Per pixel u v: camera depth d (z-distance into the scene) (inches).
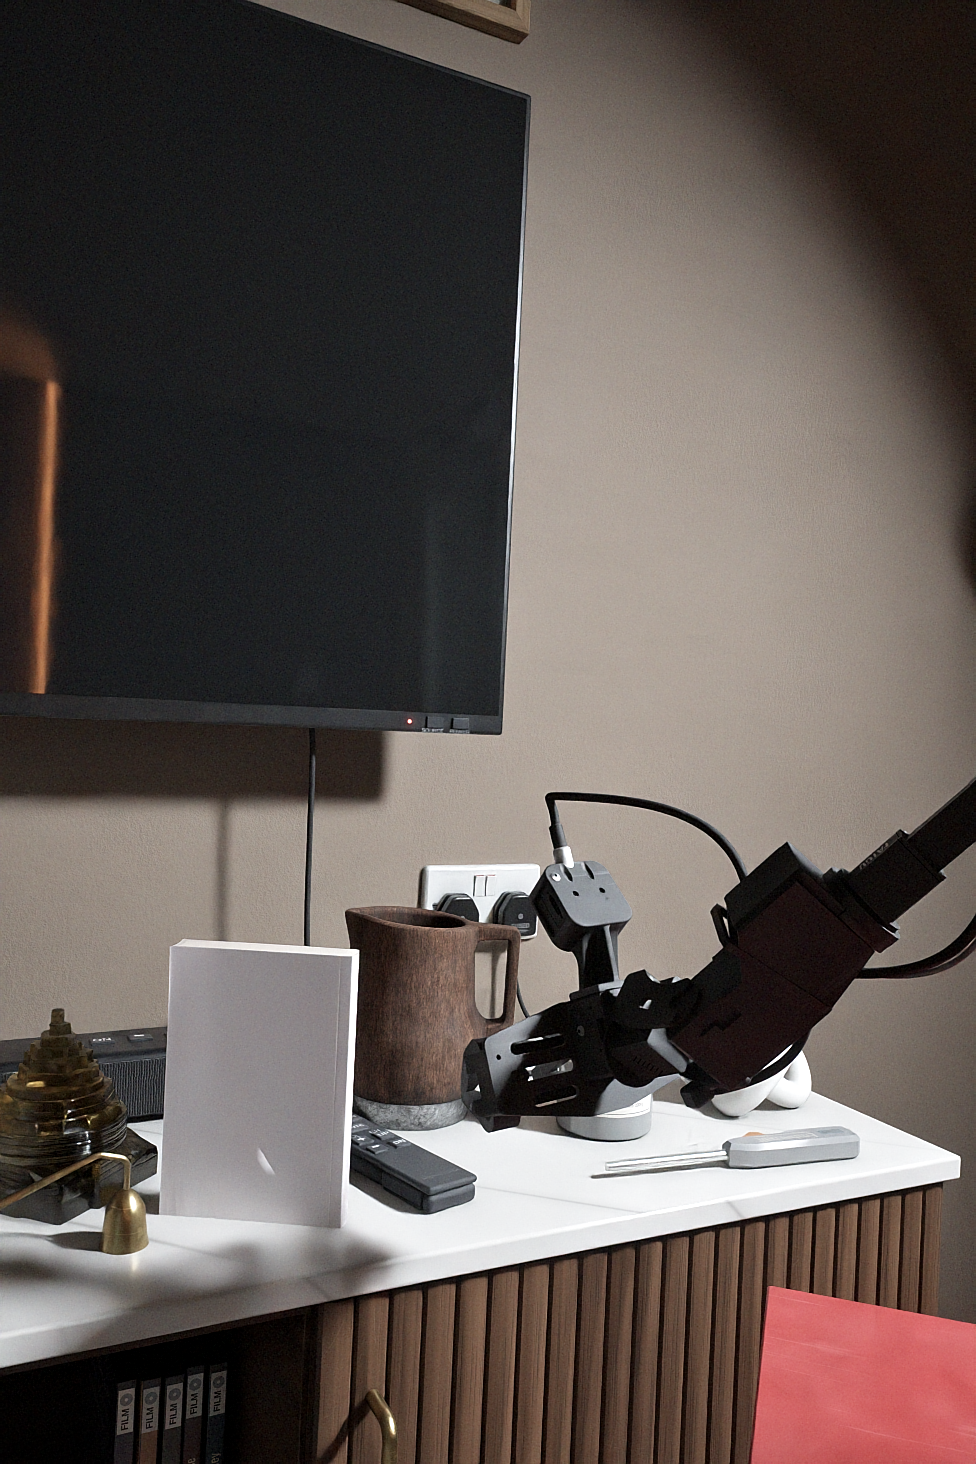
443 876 49.65
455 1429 30.73
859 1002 61.40
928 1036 63.82
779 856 22.32
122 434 38.90
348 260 42.31
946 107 62.08
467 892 50.20
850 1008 61.12
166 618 39.75
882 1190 37.19
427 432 43.95
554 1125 39.85
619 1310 32.93
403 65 43.04
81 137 38.04
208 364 40.13
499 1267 30.92
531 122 50.80
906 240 61.12
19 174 37.23
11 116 37.07
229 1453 35.32
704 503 55.74
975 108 63.06
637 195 53.42
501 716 45.84
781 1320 28.53
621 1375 33.03
